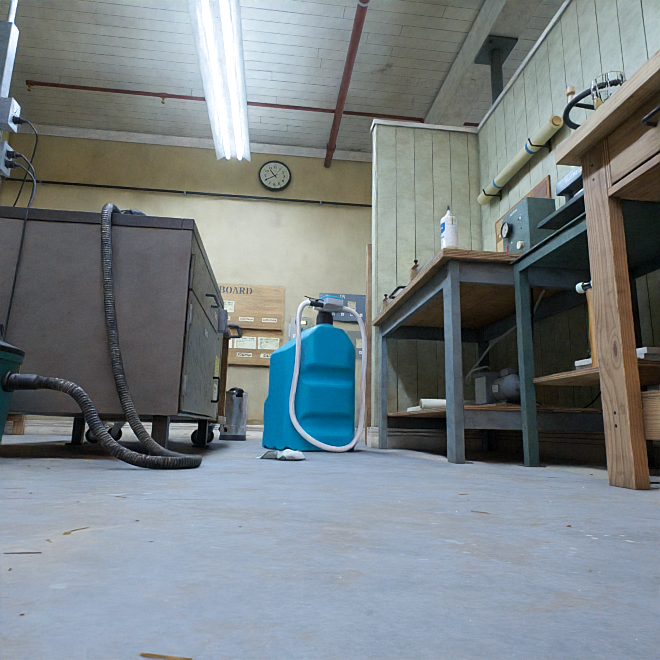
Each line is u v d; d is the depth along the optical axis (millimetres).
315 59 4198
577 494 987
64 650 260
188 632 286
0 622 294
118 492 864
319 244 5368
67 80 4525
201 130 5245
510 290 2420
